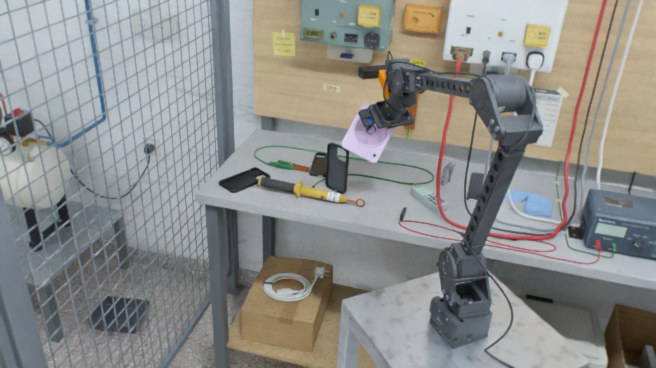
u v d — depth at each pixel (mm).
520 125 1028
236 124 2270
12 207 2563
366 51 1879
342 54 1875
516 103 1062
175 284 2635
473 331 1283
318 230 2406
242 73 2161
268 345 2097
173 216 2575
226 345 2098
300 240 2454
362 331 1324
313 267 2267
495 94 1044
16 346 1291
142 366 2223
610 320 2090
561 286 2232
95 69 2269
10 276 1230
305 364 2043
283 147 2056
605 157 1882
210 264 1911
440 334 1307
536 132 1027
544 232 1673
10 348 1287
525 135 1022
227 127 2222
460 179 1919
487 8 1618
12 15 2303
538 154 1934
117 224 2581
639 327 2087
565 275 2205
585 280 2193
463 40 1675
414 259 2349
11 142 2091
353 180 1880
